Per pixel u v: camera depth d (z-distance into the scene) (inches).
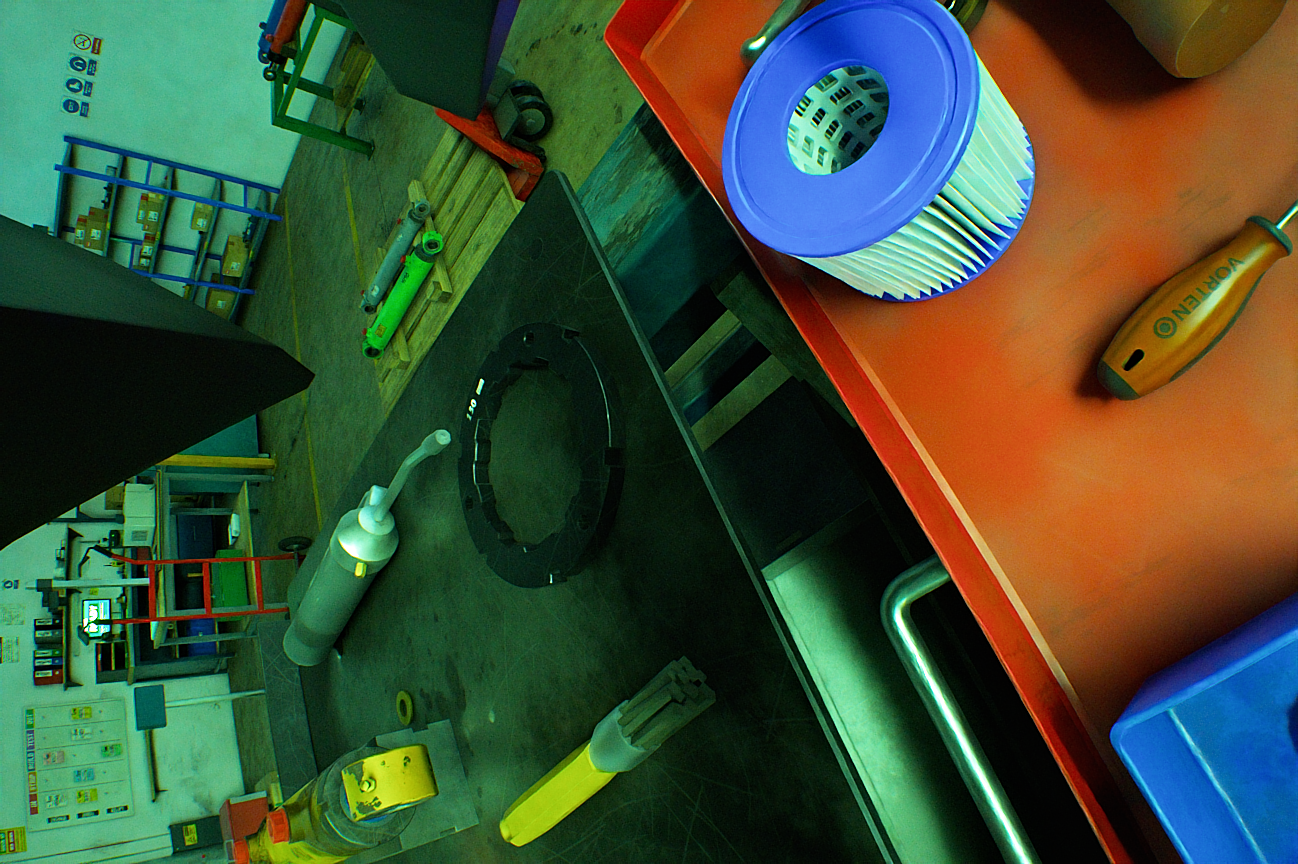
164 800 184.22
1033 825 24.34
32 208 175.05
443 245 100.09
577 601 16.22
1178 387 8.03
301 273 179.18
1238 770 6.83
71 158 169.78
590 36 85.30
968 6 9.90
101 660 185.14
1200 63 7.30
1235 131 7.55
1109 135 8.79
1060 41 9.31
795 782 11.38
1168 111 8.18
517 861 17.34
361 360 135.32
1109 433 8.64
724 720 12.67
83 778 170.43
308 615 25.30
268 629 32.89
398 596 23.84
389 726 23.91
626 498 15.23
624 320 15.79
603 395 15.27
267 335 204.01
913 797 28.23
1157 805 5.88
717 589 13.09
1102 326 8.80
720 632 12.94
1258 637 5.86
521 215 19.64
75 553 208.88
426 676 21.84
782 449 42.30
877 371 11.36
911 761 28.53
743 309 17.89
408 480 23.84
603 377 15.56
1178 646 7.72
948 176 7.64
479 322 20.90
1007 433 9.69
